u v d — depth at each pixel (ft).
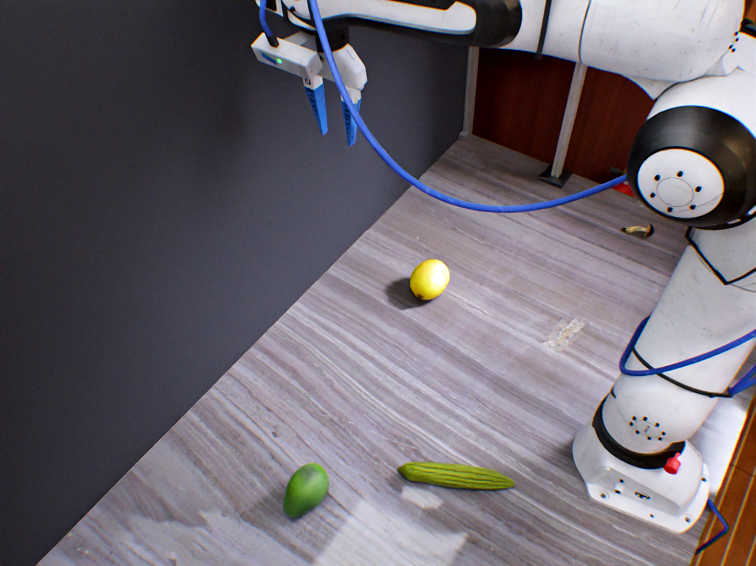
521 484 3.236
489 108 6.021
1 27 1.824
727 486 5.494
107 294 2.668
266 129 3.060
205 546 3.096
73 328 2.591
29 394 2.548
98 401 2.920
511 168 4.879
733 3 1.474
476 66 4.651
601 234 4.376
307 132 3.355
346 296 4.109
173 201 2.750
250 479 3.316
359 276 4.217
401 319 3.967
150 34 2.267
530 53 5.325
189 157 2.712
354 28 3.285
